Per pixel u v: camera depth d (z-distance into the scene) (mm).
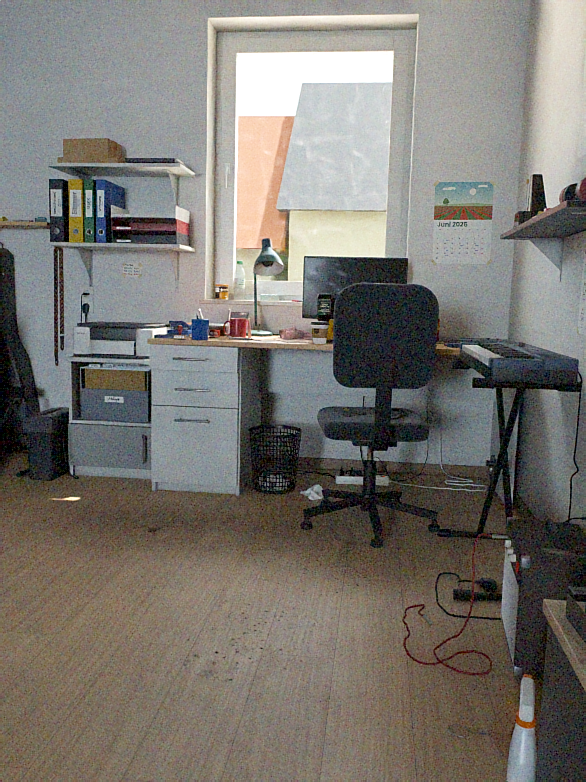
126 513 3027
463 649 1925
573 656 990
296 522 2969
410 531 2894
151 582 2313
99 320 3967
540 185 2601
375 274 3604
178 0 3696
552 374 2029
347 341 2607
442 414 3803
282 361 3755
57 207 3602
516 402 2175
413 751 1484
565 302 2608
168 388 3287
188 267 3870
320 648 1909
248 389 3461
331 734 1534
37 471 3503
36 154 3888
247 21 3724
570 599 1087
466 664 1846
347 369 2632
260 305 3851
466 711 1634
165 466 3337
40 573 2361
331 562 2531
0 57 3842
